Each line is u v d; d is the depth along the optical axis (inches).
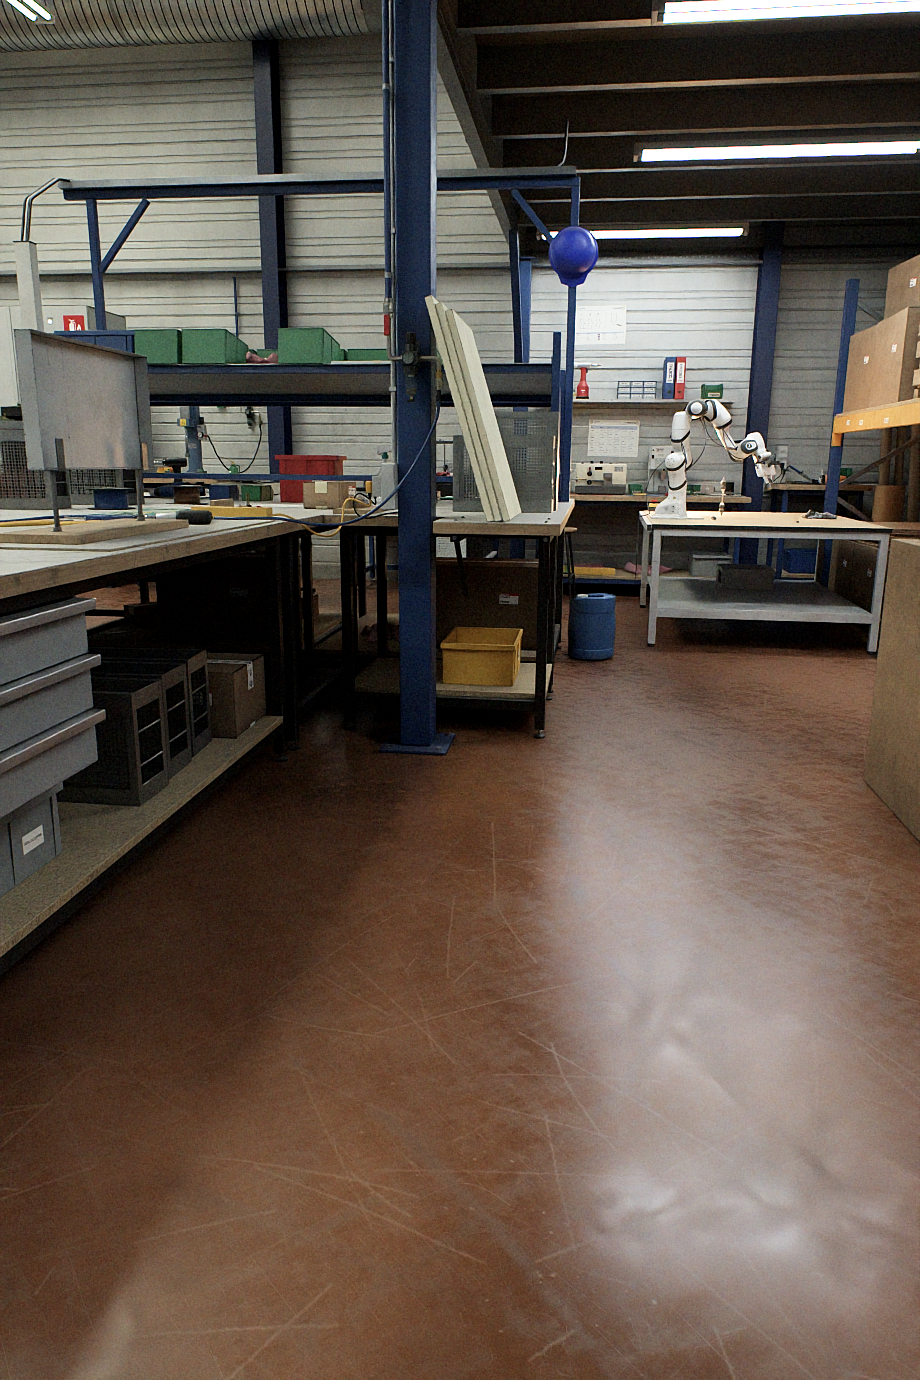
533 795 118.99
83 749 77.77
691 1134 59.13
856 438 300.91
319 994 74.22
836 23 164.00
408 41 115.94
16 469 141.10
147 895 90.74
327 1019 70.91
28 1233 51.10
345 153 300.45
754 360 298.51
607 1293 47.75
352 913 87.54
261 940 82.46
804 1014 72.16
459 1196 53.96
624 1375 43.47
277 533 118.43
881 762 118.82
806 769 130.19
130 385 100.97
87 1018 70.74
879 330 228.88
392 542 328.22
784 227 281.05
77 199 187.89
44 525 106.73
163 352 166.54
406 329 124.01
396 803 115.75
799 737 145.43
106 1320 45.99
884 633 119.34
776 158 217.66
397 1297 47.41
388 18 113.96
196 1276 48.51
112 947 81.04
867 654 209.79
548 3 149.28
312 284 311.26
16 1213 52.44
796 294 293.26
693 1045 68.18
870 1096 62.86
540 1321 46.16
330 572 333.64
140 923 85.27
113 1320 45.99
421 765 130.29
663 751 137.69
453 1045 67.91
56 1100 61.69
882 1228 51.99
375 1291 47.74
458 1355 44.37
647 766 130.81
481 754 135.45
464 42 172.60
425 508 129.26
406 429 127.07
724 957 80.38
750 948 81.92
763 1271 49.15
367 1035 68.99
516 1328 45.78
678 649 213.34
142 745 101.06
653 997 74.26
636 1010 72.47
